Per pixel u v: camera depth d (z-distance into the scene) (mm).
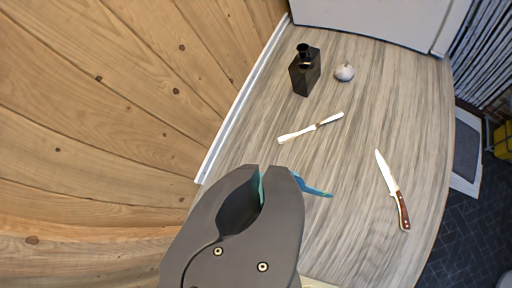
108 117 254
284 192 113
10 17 66
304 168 463
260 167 503
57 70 157
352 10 448
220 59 441
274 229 88
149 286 453
